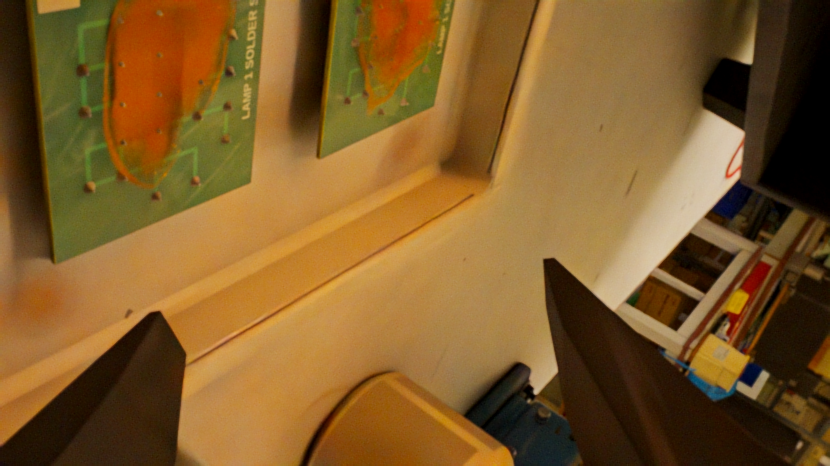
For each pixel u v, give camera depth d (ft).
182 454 0.672
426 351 1.229
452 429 1.038
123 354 0.316
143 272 0.606
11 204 0.482
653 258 2.432
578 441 0.312
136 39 0.458
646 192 1.911
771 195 1.909
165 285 0.634
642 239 2.152
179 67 0.494
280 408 0.929
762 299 14.414
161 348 0.341
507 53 0.817
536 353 1.817
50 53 0.422
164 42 0.475
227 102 0.546
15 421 0.533
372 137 0.774
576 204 1.489
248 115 0.571
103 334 0.602
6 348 0.534
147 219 0.540
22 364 0.553
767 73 1.365
